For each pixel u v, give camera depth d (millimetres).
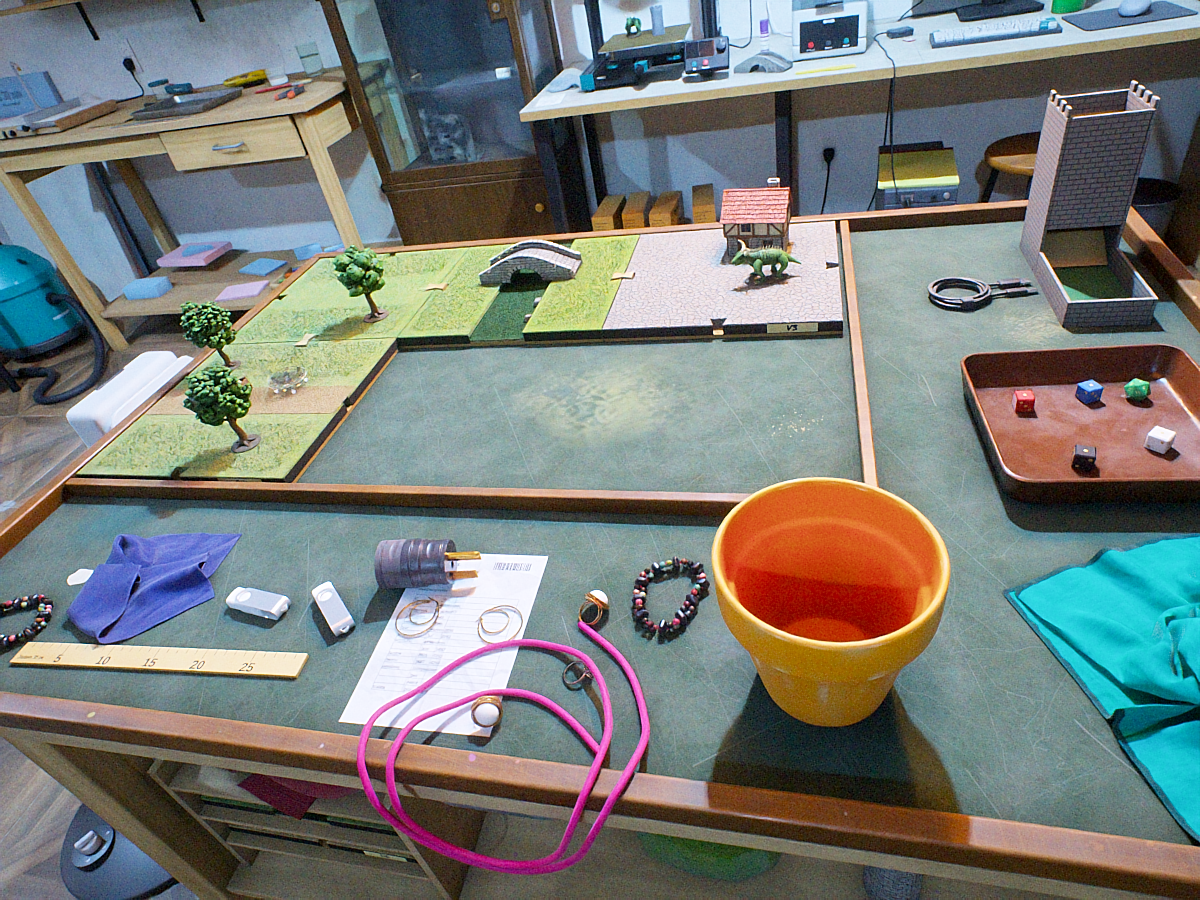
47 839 1366
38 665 671
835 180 2601
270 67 2777
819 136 2521
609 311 998
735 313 930
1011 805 444
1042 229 892
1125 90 851
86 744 607
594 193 2820
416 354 1027
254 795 870
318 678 606
